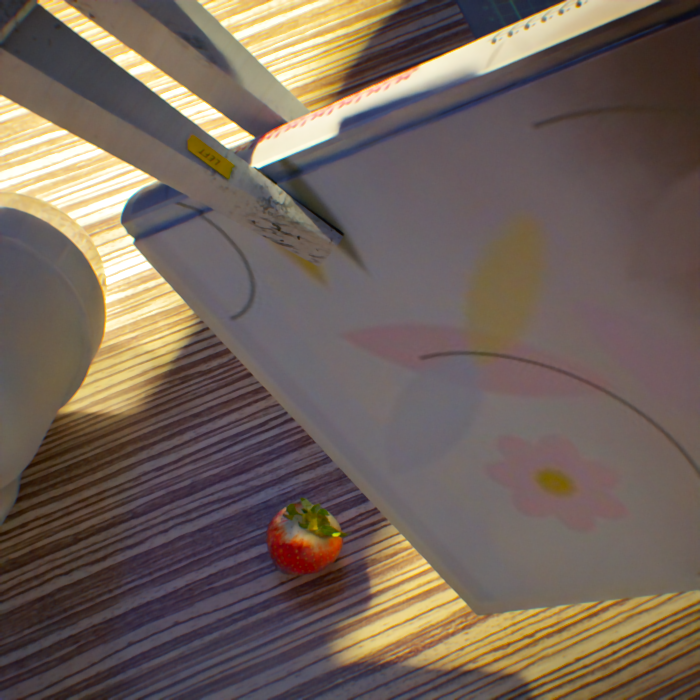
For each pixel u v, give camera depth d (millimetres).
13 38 446
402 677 743
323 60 963
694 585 527
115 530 791
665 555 522
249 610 764
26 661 754
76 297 761
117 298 870
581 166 416
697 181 404
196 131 461
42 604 770
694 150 397
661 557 523
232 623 761
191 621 762
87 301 771
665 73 384
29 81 450
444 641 752
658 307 442
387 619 759
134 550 784
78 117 457
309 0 992
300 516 755
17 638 760
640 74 387
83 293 769
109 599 770
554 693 736
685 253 423
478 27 969
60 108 456
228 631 758
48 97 453
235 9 989
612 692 735
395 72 955
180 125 460
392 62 960
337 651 751
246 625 760
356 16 982
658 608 757
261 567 777
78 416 828
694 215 413
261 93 477
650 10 375
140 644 756
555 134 411
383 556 778
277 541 750
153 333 856
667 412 471
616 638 750
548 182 424
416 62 959
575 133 409
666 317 443
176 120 460
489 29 968
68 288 760
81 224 899
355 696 738
